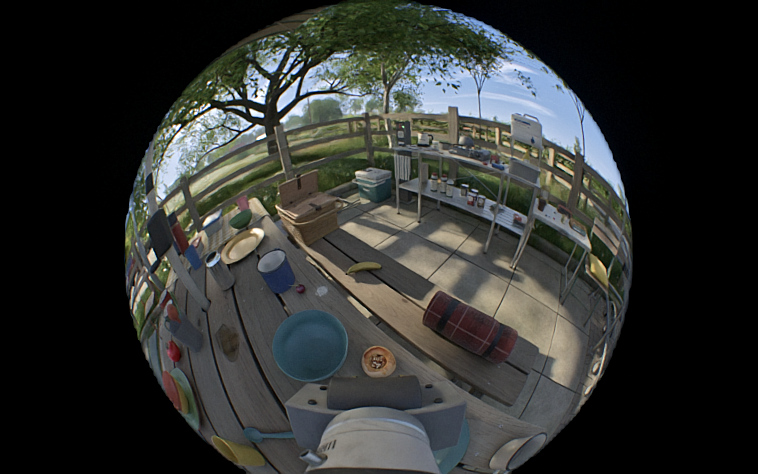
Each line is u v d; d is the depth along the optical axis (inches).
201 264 22.53
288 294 17.34
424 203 96.07
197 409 4.29
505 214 57.24
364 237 75.81
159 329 31.64
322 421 3.15
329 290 17.57
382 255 39.20
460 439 6.02
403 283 33.10
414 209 91.33
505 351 16.69
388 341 13.30
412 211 89.83
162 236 8.13
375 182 91.24
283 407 9.25
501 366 18.79
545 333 34.22
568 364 22.41
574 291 40.72
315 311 13.27
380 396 3.70
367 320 14.88
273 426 7.16
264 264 17.61
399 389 3.86
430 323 23.40
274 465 3.70
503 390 15.79
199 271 21.06
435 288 31.57
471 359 20.93
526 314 41.14
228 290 17.82
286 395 9.60
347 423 2.66
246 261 21.98
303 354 12.36
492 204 63.35
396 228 79.18
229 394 8.22
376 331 14.04
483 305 46.81
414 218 84.60
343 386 3.97
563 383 18.71
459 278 55.64
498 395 15.47
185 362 8.61
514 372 17.31
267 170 187.34
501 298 47.42
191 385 6.70
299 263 20.86
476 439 5.90
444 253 65.06
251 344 12.76
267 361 11.68
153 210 6.17
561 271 50.04
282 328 12.22
